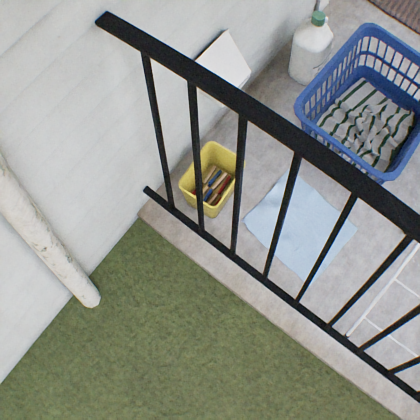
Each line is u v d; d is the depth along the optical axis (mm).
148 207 1772
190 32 1352
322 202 1752
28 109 981
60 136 1127
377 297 1374
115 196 1549
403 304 1587
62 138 1136
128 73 1212
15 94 914
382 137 1827
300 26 1805
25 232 1069
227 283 1650
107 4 987
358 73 1956
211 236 1610
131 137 1434
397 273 1285
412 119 1879
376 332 1555
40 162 1114
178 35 1314
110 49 1092
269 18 1763
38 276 1414
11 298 1332
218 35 1501
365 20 2116
